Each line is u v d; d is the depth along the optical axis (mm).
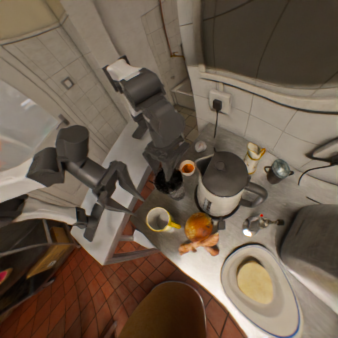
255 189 274
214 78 406
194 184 536
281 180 390
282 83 268
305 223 296
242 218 425
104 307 1047
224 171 297
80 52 850
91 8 667
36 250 1037
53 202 1315
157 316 536
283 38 222
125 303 1020
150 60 1400
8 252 814
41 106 850
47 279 1192
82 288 1183
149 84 242
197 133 1781
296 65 234
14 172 209
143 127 766
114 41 980
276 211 389
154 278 1100
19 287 1248
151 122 267
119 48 1051
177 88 1949
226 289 311
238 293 305
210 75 406
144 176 656
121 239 1020
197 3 250
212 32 281
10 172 210
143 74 238
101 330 981
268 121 394
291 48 224
